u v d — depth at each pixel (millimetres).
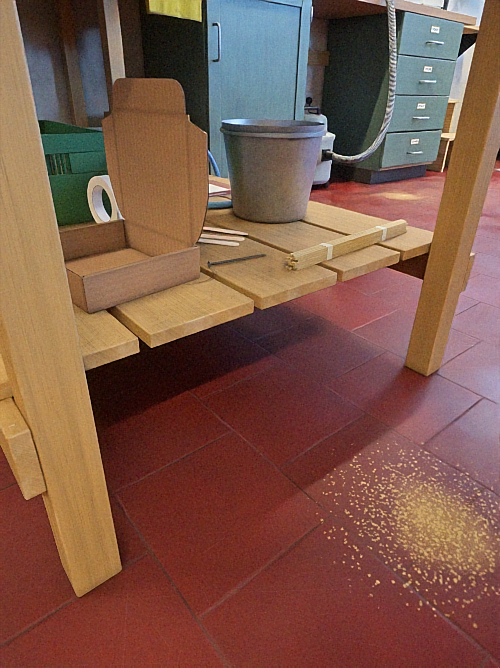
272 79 1816
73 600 459
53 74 1742
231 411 733
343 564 500
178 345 917
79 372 359
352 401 764
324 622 445
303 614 452
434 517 558
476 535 537
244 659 415
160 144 550
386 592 473
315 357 888
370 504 574
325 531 537
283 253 685
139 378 810
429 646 428
